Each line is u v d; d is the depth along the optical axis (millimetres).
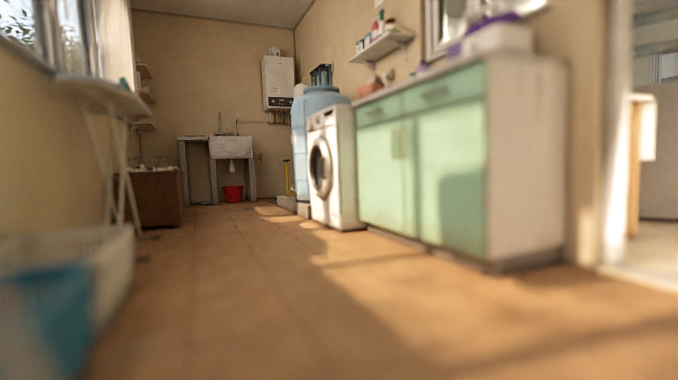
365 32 2910
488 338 860
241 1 3950
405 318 987
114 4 2766
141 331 972
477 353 796
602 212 1355
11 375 478
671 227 1999
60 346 655
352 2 3095
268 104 4454
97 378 759
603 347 800
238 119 4597
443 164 1426
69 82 1374
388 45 2431
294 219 2843
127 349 877
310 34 4213
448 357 785
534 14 1473
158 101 4197
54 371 636
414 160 1614
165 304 1160
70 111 1907
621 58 1266
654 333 852
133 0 3826
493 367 741
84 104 1612
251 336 919
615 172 1303
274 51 4559
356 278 1342
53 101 1684
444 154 1416
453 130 1356
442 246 1560
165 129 4248
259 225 2624
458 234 1373
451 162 1380
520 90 1270
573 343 822
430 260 1541
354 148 2197
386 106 1813
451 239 1413
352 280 1321
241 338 910
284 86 4525
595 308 1001
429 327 928
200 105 4394
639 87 2140
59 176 1687
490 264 1305
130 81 3257
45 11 1826
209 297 1207
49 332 601
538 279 1252
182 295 1236
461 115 1310
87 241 1296
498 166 1248
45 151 1552
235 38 4516
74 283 719
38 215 1438
